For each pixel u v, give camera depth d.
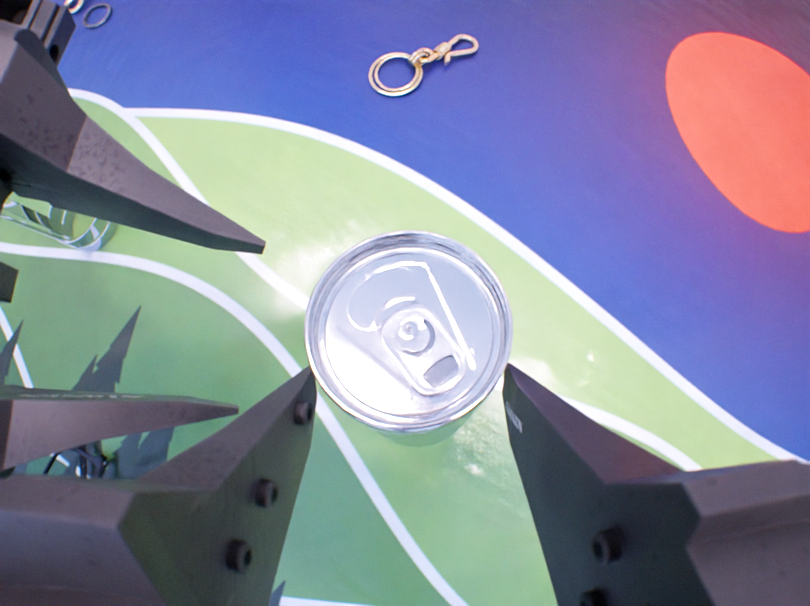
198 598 0.060
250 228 0.322
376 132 0.335
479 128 0.335
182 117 0.343
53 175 0.096
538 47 0.350
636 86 0.343
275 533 0.092
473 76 0.344
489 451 0.291
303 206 0.325
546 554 0.093
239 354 0.306
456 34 0.353
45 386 0.302
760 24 0.361
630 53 0.350
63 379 0.303
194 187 0.330
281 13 0.362
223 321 0.310
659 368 0.299
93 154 0.096
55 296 0.316
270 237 0.321
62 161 0.090
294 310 0.311
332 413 0.298
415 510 0.285
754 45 0.356
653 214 0.320
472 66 0.346
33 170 0.096
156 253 0.320
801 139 0.335
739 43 0.356
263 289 0.314
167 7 0.371
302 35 0.356
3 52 0.076
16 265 0.322
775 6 0.366
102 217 0.126
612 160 0.329
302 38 0.355
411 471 0.290
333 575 0.277
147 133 0.341
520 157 0.330
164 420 0.101
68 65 0.362
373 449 0.293
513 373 0.116
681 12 0.362
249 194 0.327
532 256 0.315
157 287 0.315
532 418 0.100
